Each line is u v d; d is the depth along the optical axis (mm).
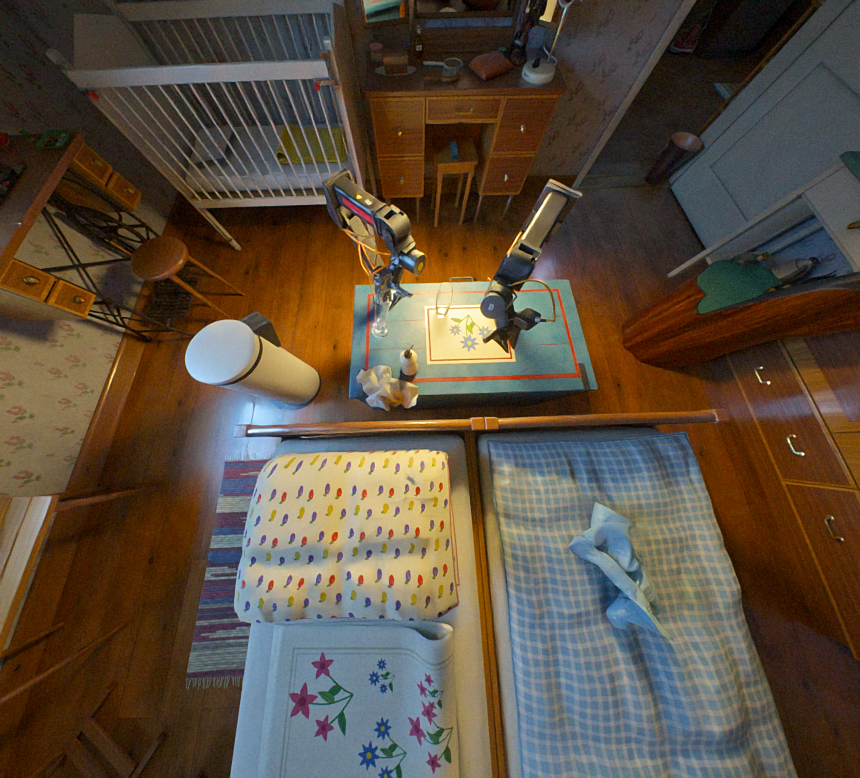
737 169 1492
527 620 626
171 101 934
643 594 550
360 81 1281
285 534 526
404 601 497
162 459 1292
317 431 672
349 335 1509
